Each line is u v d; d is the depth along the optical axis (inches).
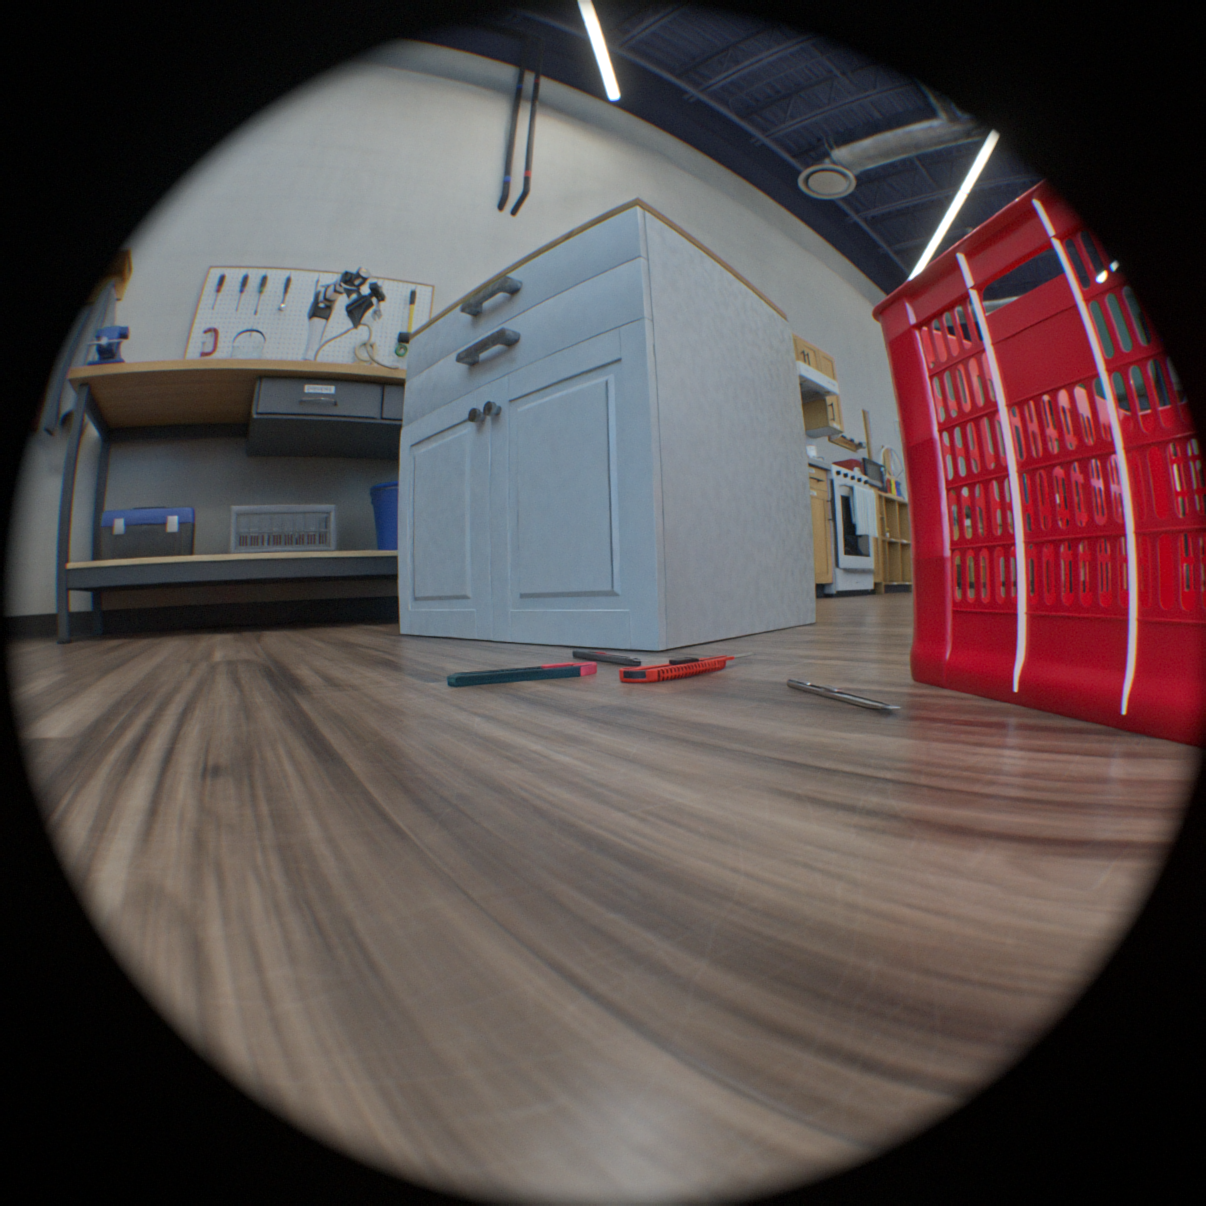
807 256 190.89
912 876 5.42
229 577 56.14
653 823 8.10
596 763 11.34
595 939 4.99
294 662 29.20
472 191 98.26
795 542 46.60
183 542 55.86
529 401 38.30
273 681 21.87
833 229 213.56
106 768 7.83
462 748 12.50
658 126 137.16
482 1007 3.77
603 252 32.97
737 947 4.66
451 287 97.88
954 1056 2.34
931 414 15.84
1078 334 8.55
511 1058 3.11
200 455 69.92
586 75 116.90
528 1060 3.10
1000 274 10.72
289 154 68.51
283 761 10.57
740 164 166.15
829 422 164.48
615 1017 3.70
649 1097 2.68
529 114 105.39
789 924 4.95
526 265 38.21
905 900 4.93
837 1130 2.00
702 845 7.20
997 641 13.70
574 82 114.08
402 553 50.45
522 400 38.80
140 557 51.35
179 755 9.85
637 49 126.03
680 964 4.47
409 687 21.12
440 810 8.60
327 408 63.01
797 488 47.41
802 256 187.99
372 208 84.13
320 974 3.82
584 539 34.91
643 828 7.93
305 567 62.76
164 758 9.42
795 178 195.48
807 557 48.71
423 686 21.38
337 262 81.67
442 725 14.79
